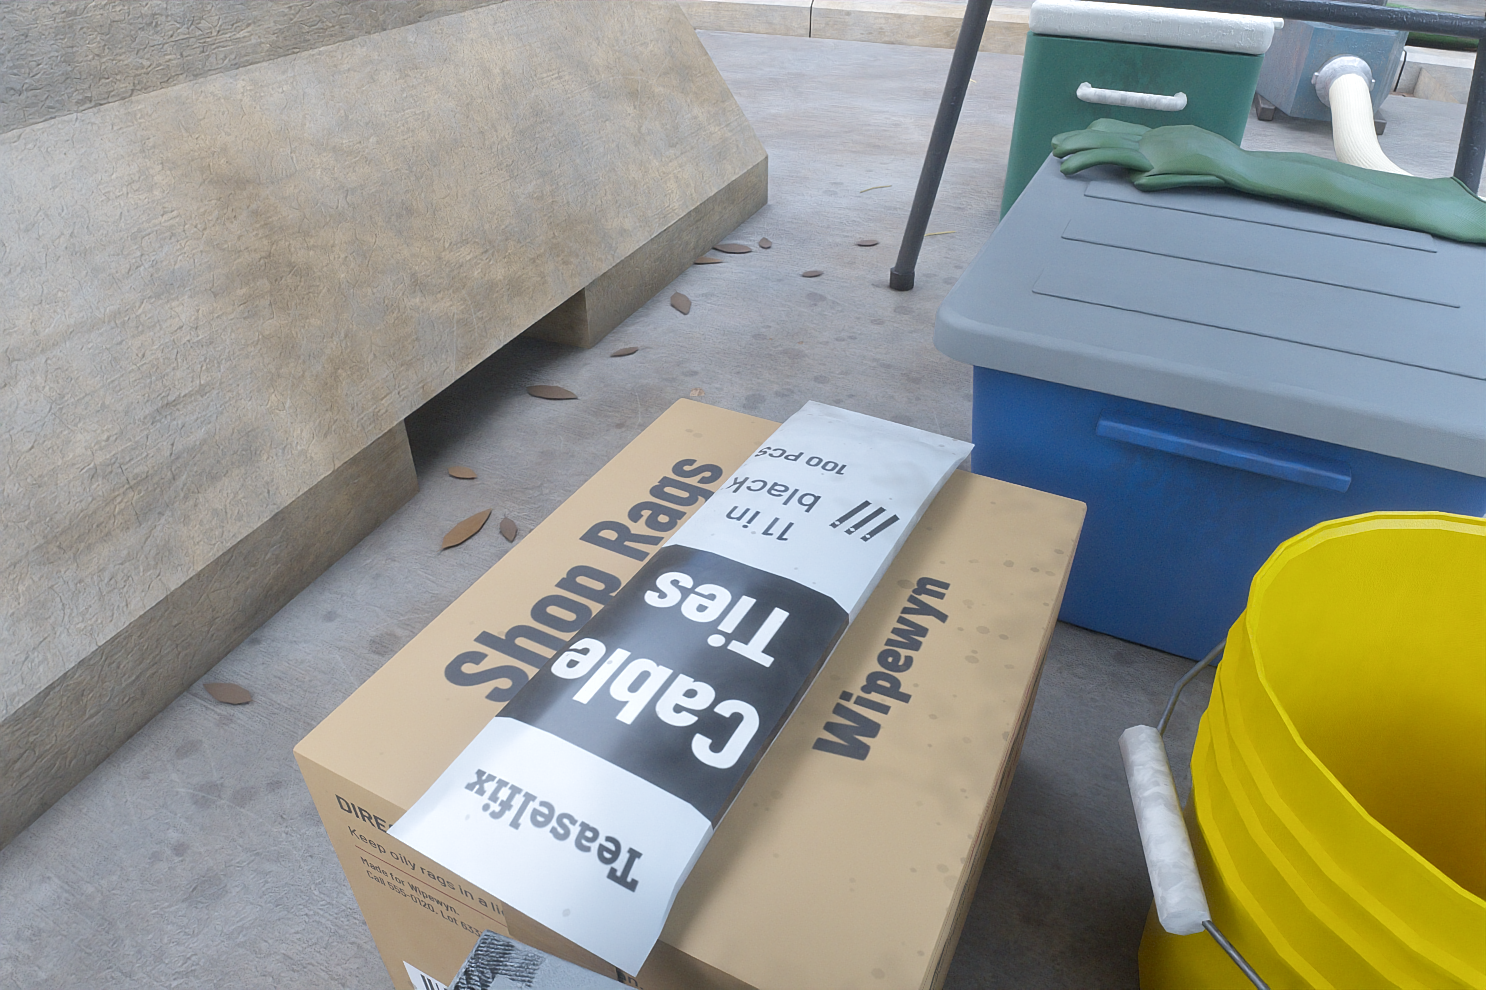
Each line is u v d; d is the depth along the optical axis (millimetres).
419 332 829
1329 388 497
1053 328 555
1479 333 556
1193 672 441
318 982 471
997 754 348
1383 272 628
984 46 2995
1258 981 321
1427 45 2874
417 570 743
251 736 604
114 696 583
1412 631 440
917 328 1104
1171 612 641
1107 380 538
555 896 290
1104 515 618
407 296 830
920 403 960
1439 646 440
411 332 822
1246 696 351
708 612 378
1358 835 289
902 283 1188
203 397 662
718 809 310
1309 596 423
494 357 1043
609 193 1100
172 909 502
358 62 864
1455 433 468
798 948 287
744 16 3242
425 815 314
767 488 448
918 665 387
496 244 934
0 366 566
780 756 350
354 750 348
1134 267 635
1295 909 324
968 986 472
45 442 575
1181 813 380
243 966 477
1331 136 1873
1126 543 624
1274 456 525
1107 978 474
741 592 388
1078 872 525
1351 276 621
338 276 780
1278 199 763
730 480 463
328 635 682
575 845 299
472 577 736
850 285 1208
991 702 369
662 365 1027
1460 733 453
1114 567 640
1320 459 523
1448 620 432
